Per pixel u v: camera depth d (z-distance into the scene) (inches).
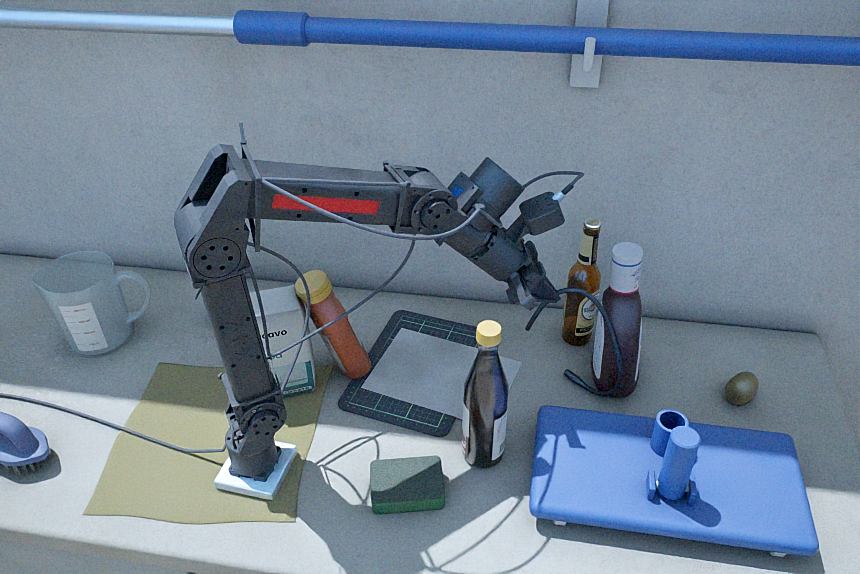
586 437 39.31
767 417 42.38
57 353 48.03
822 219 43.18
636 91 40.54
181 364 46.86
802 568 35.10
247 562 36.06
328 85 43.69
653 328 48.50
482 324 35.24
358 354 44.15
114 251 55.17
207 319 50.31
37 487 39.81
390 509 37.71
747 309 48.01
